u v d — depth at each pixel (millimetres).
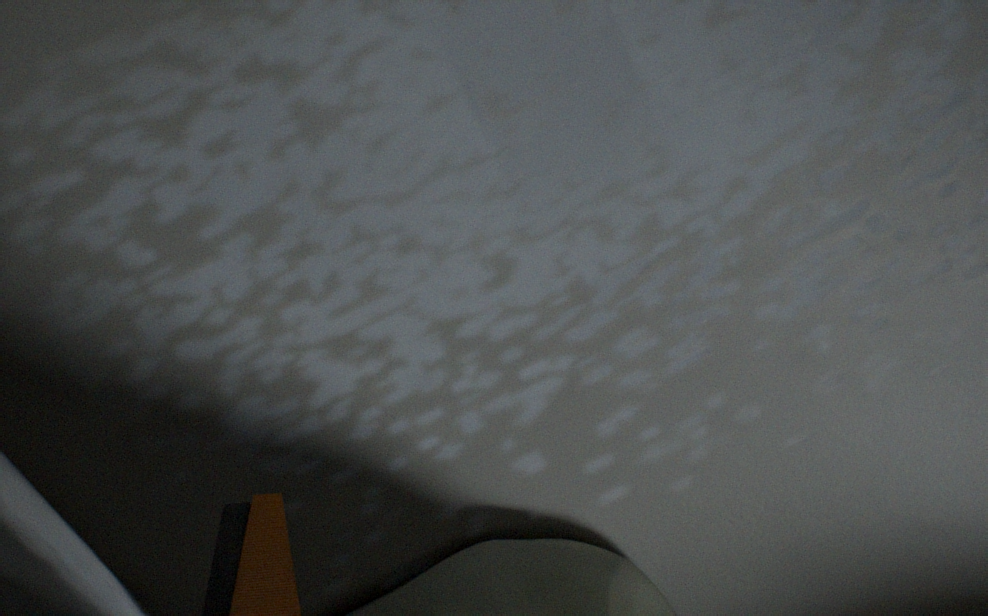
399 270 243
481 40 229
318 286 241
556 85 235
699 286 255
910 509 286
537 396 258
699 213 250
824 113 247
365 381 250
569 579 265
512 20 229
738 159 248
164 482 250
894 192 256
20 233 228
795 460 275
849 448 277
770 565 284
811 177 252
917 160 255
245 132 228
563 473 266
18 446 242
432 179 238
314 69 227
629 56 235
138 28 219
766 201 252
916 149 254
